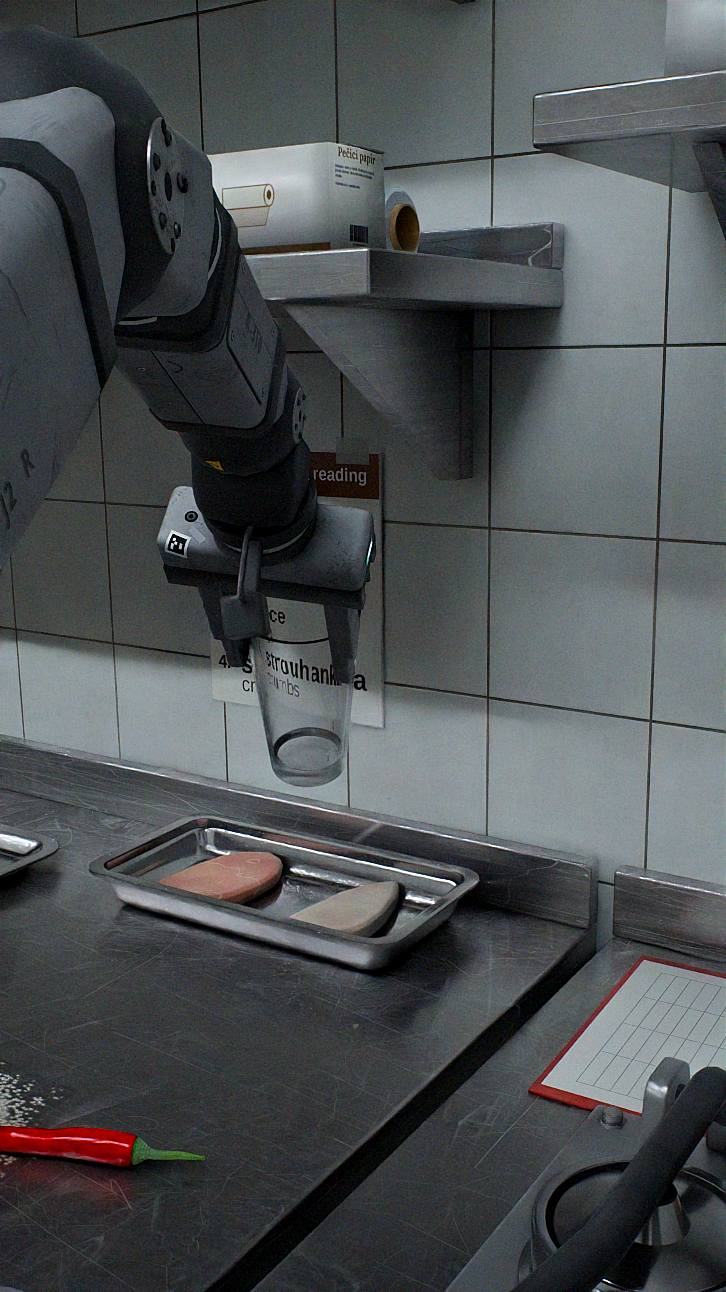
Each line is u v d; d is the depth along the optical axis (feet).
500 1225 2.344
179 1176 2.559
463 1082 3.040
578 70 3.276
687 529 3.354
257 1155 2.623
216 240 1.627
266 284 2.764
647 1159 2.042
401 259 2.720
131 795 4.524
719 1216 2.098
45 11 4.189
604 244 3.327
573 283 3.393
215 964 3.455
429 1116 2.910
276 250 2.913
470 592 3.745
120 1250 2.349
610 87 2.347
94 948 3.559
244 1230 2.398
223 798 4.286
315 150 2.812
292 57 3.722
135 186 1.210
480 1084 2.867
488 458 3.633
